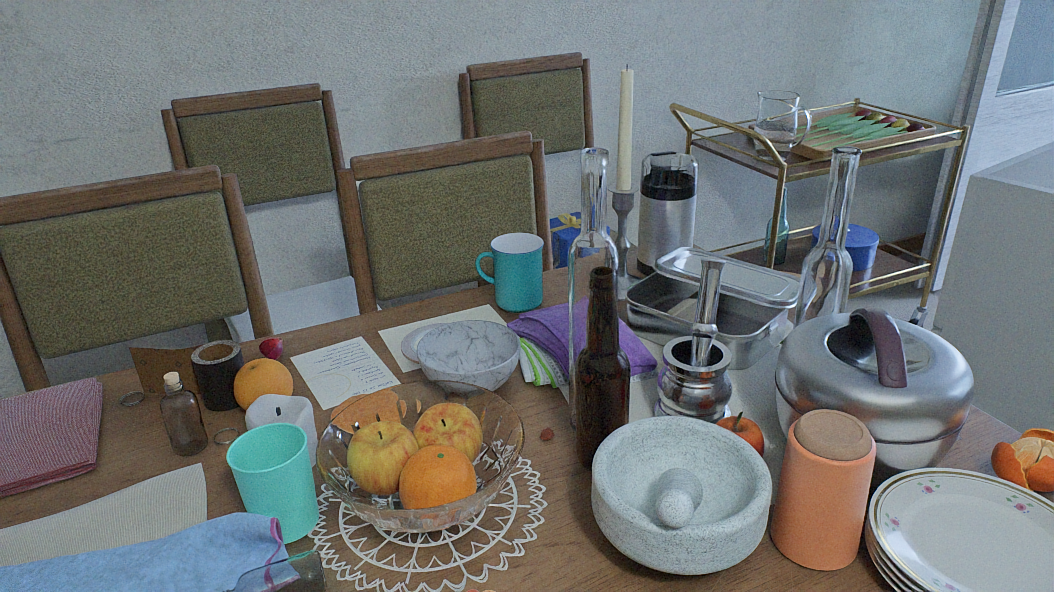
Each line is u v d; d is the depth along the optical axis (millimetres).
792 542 728
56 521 816
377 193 1302
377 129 2002
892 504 746
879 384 759
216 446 919
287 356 1094
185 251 1270
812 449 683
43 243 1177
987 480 768
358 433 788
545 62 2053
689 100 2381
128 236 1226
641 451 783
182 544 753
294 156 1851
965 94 2498
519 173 1396
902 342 775
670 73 2312
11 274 1175
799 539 721
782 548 742
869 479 693
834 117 2390
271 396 877
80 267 1209
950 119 2922
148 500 839
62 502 843
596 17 2135
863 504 703
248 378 938
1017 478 790
